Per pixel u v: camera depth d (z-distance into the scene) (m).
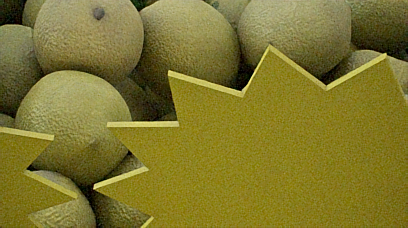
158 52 0.535
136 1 0.585
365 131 0.352
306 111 0.349
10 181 0.384
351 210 0.376
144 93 0.570
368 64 0.336
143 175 0.376
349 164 0.362
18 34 0.545
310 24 0.538
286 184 0.371
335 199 0.374
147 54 0.538
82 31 0.507
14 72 0.533
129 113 0.502
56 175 0.481
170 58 0.534
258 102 0.349
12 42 0.541
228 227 0.388
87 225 0.475
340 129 0.353
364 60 0.560
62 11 0.510
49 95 0.486
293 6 0.540
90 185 0.523
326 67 0.552
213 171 0.371
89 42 0.507
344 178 0.367
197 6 0.543
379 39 0.598
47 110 0.482
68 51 0.509
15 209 0.394
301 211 0.379
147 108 0.564
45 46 0.515
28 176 0.382
